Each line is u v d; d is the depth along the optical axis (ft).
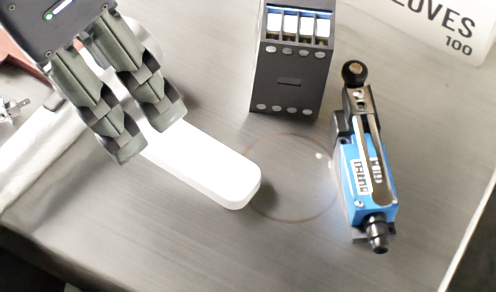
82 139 2.762
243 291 2.562
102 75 2.700
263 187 2.703
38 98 2.820
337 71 2.881
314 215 2.666
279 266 2.596
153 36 2.759
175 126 2.740
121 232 2.633
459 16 2.807
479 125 2.805
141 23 2.946
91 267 2.587
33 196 2.677
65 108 2.673
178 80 2.857
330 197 2.692
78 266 2.594
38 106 2.808
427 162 2.747
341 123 2.691
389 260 2.608
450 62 2.903
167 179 2.709
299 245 2.625
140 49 2.223
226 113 2.809
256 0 2.993
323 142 2.771
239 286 2.568
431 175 2.728
